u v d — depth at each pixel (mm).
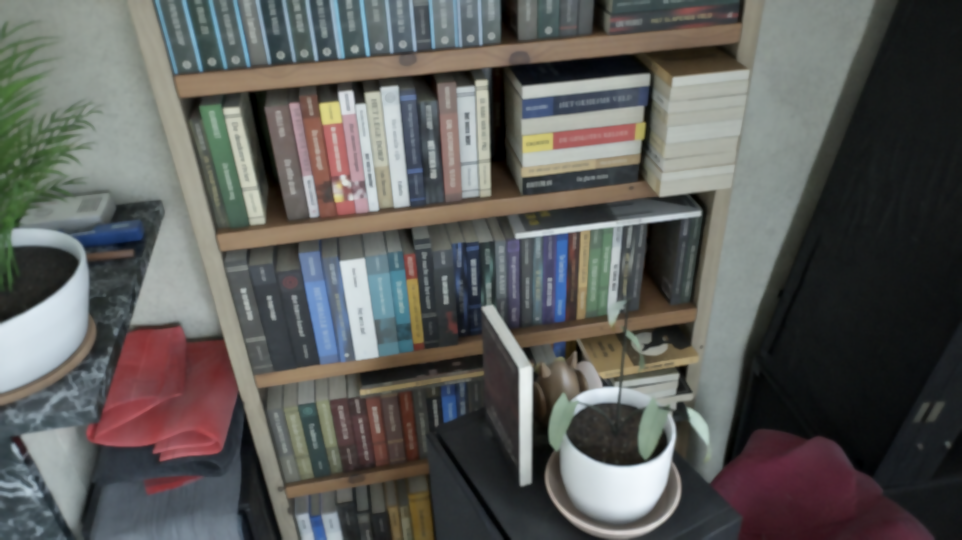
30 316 820
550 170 1072
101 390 885
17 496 1058
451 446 880
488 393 869
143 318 1388
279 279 1085
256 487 1246
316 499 1433
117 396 1223
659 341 1289
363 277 1108
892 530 1017
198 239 1027
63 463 1156
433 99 996
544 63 1066
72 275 910
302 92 962
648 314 1263
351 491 1418
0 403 858
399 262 1107
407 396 1274
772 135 1435
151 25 868
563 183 1089
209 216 1012
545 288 1208
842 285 1404
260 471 1309
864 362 1351
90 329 957
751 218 1535
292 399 1251
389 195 1061
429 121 1006
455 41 954
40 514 1085
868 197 1337
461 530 882
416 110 992
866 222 1342
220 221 1033
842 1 1311
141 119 1189
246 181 1006
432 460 907
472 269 1159
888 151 1290
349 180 1030
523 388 746
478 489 827
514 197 1085
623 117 1048
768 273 1626
